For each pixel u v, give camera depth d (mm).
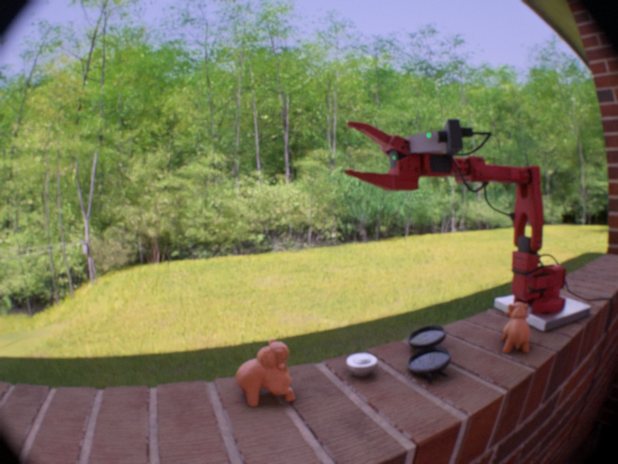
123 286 6161
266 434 258
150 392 319
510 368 325
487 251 9017
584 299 486
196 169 12218
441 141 354
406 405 293
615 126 815
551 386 346
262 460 221
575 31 1475
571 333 372
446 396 297
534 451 389
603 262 797
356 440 246
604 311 451
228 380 358
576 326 391
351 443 242
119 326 3492
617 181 861
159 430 247
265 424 274
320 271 7056
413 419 267
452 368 356
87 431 221
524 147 25666
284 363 316
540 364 314
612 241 910
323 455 231
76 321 4080
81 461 177
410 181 416
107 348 2657
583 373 442
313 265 8374
